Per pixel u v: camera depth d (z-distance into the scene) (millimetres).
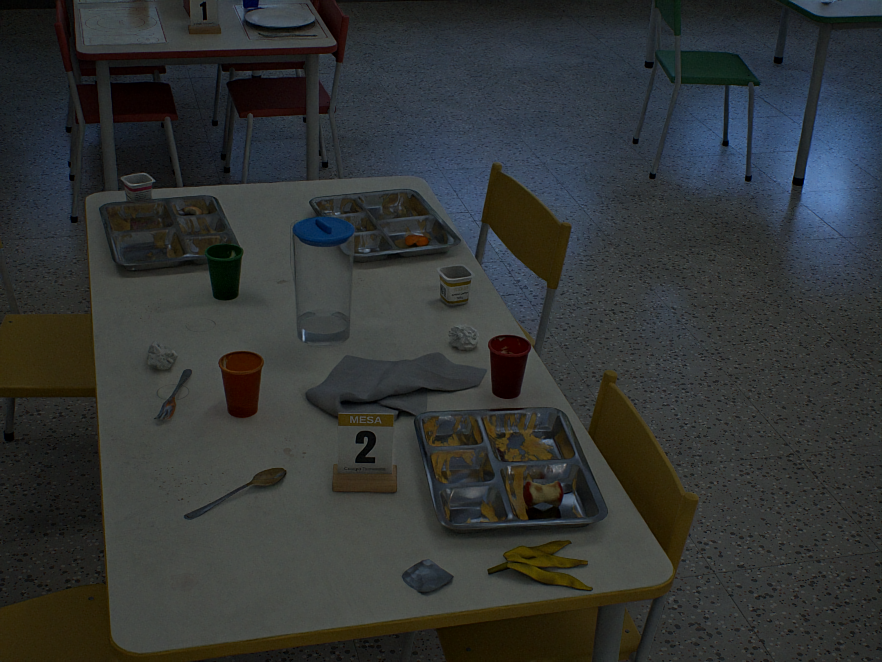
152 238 2858
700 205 4746
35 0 6623
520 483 2125
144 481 2090
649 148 5242
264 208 3059
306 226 2439
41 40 6177
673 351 3782
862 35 6845
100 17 4389
